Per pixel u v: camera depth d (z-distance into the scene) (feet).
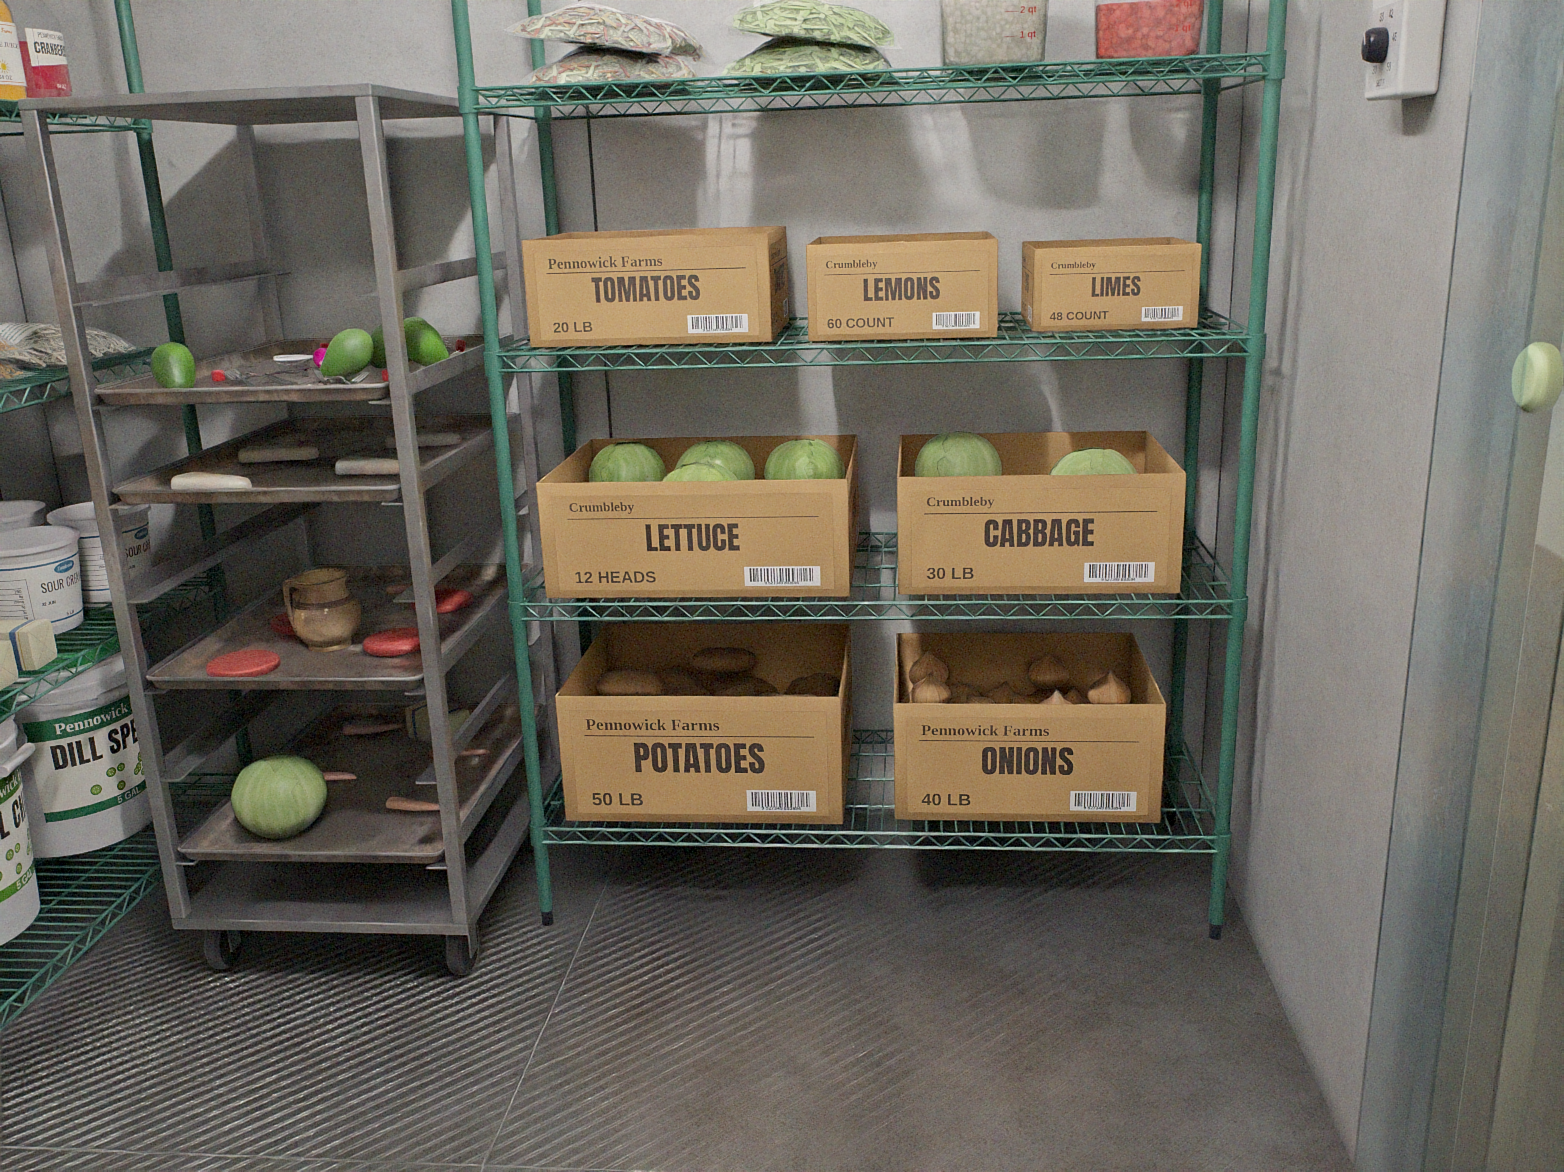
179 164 8.546
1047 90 7.861
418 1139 6.336
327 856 7.285
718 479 7.470
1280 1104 6.361
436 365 7.088
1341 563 6.081
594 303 7.208
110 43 8.367
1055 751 7.640
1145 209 8.074
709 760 7.790
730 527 7.366
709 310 7.161
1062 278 7.098
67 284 6.476
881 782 9.340
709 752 7.775
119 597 6.935
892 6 7.878
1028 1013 7.115
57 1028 7.289
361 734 9.026
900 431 8.608
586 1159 6.167
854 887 8.435
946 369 8.465
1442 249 4.897
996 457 7.973
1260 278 6.638
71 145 8.576
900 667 8.890
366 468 7.235
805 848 8.947
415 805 7.862
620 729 7.786
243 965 7.823
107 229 8.714
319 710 9.592
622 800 7.919
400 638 7.585
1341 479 6.075
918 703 8.194
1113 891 8.280
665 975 7.573
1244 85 7.111
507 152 8.126
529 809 8.644
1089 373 8.389
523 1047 6.985
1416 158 5.147
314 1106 6.592
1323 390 6.338
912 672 8.561
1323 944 6.380
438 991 7.500
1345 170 5.998
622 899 8.393
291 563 9.279
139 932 8.216
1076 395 8.436
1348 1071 6.017
